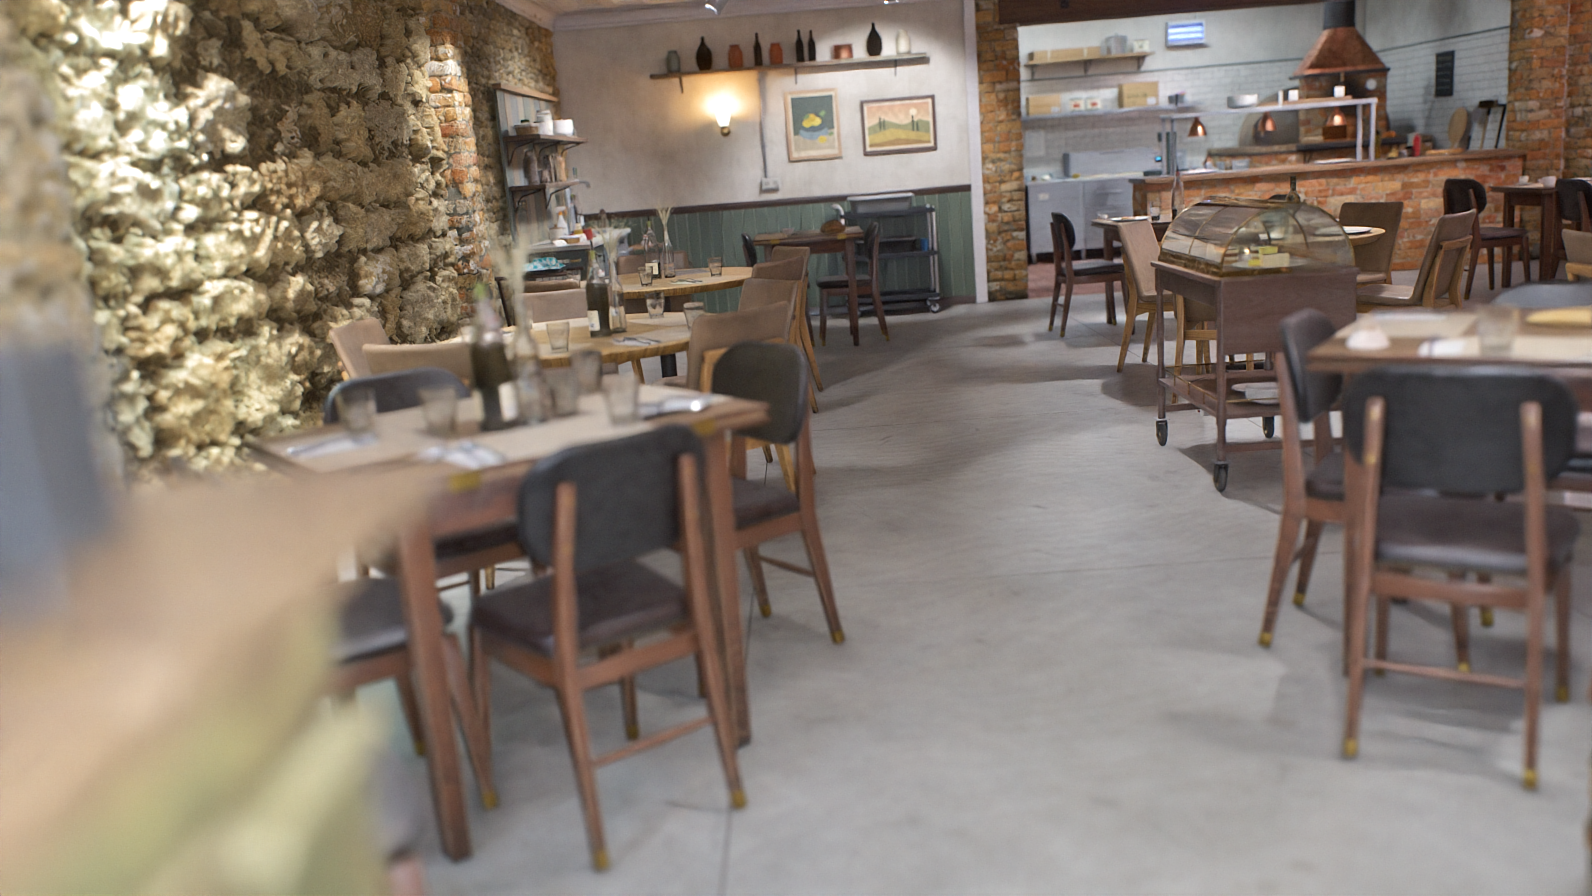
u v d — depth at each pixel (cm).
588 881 253.1
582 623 261.5
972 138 1106.2
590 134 1109.1
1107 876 240.8
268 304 480.9
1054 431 612.3
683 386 537.9
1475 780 264.8
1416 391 257.0
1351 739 276.4
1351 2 1301.0
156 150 404.1
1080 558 424.3
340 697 304.0
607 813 279.5
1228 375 554.8
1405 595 269.9
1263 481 498.5
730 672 300.7
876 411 693.3
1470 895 226.3
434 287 698.5
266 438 295.6
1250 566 403.7
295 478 77.6
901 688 332.6
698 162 1113.6
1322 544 419.2
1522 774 265.7
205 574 58.8
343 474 77.7
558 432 275.6
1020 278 1133.8
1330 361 297.7
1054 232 915.0
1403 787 264.3
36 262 213.7
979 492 514.9
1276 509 461.1
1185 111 1488.2
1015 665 341.5
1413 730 288.3
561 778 297.5
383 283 605.7
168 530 67.5
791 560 446.4
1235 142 1495.3
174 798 61.1
